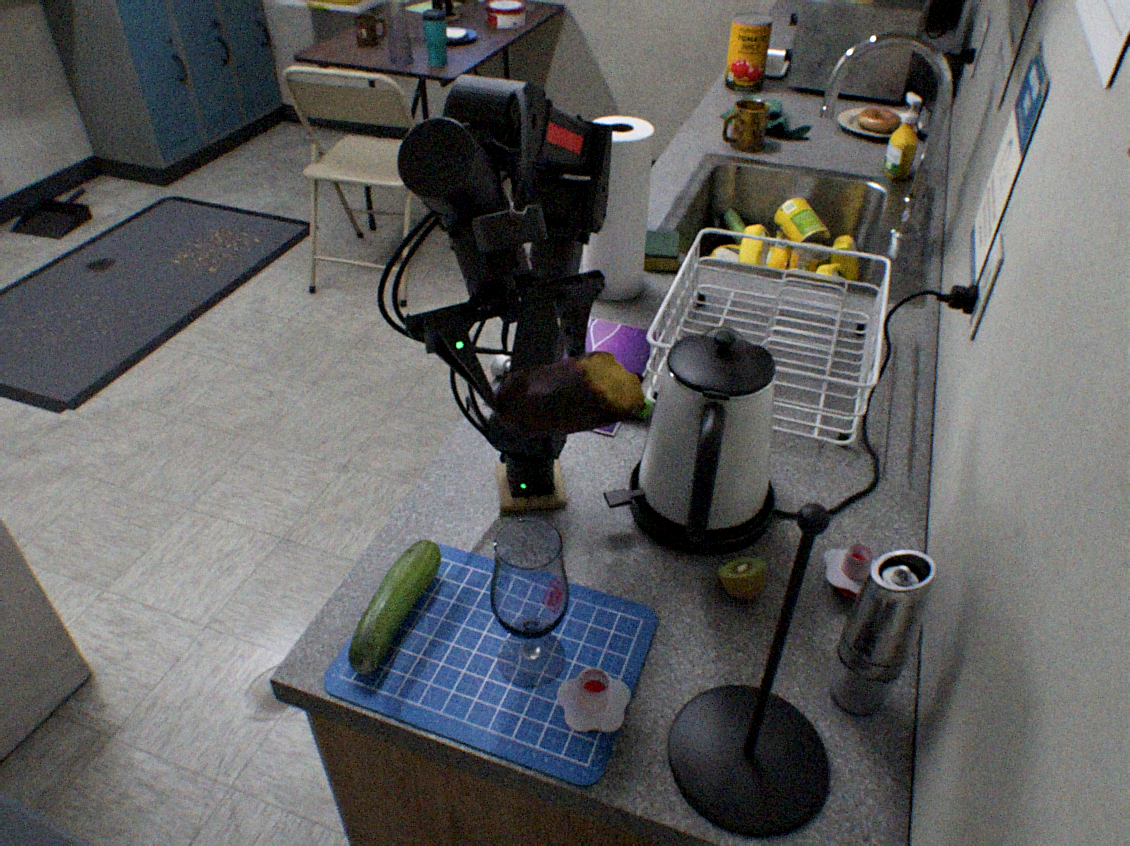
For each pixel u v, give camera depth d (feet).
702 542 3.205
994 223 3.492
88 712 5.997
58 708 6.020
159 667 6.291
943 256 5.155
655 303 4.691
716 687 2.778
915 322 4.564
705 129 6.774
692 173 6.057
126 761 5.716
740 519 3.217
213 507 7.591
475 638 2.934
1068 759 1.456
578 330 2.263
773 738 2.631
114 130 12.561
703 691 2.769
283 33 14.067
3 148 11.636
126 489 7.760
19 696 5.668
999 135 4.061
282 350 9.526
